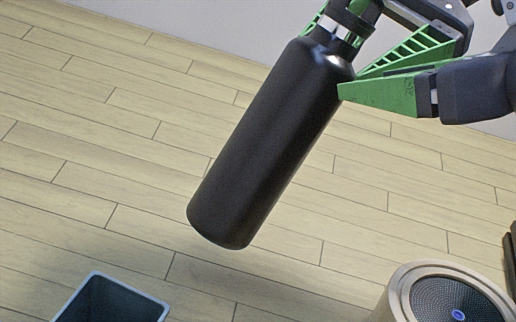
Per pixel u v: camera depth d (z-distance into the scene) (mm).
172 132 1081
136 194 952
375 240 1000
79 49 1200
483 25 1208
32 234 851
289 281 896
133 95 1133
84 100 1090
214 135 1102
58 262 827
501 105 508
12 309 761
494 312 835
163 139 1062
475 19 1204
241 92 1221
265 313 845
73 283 809
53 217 882
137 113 1098
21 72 1107
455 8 685
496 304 843
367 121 1249
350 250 971
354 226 1013
